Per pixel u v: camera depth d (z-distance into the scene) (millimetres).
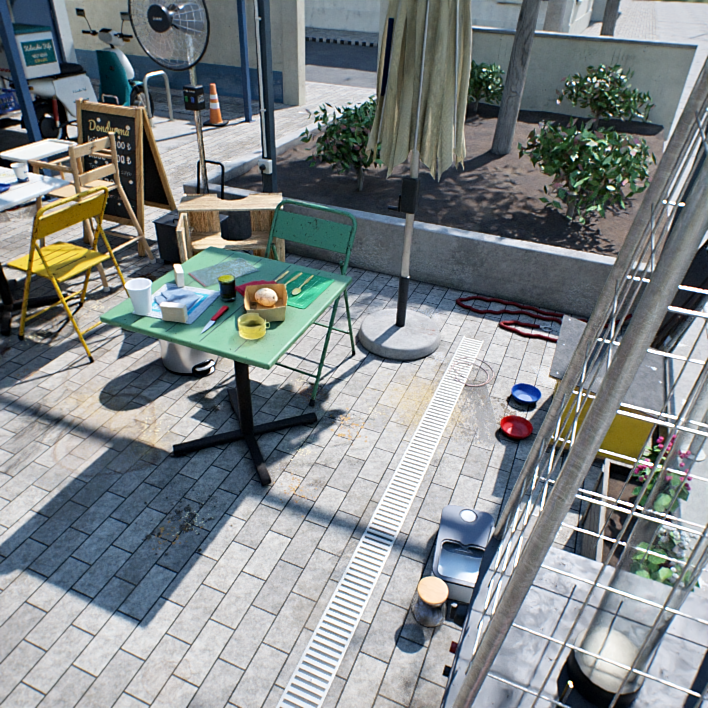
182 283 2293
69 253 3176
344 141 4549
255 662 1841
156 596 2016
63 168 3419
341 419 2808
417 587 1924
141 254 4186
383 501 2396
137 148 3917
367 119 4420
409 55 2466
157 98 8520
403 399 2951
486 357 3285
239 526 2271
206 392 2946
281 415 2819
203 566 2119
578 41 6731
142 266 4072
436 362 3228
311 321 2140
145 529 2245
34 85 5638
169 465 2525
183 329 2057
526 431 2760
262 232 3777
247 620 1955
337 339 3387
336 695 1767
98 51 6408
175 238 3930
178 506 2342
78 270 3021
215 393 2942
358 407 2888
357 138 4235
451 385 3058
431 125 2556
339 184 4762
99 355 3180
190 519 2291
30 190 3145
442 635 1934
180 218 3290
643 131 6479
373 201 4399
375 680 1807
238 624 1942
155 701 1736
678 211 3076
